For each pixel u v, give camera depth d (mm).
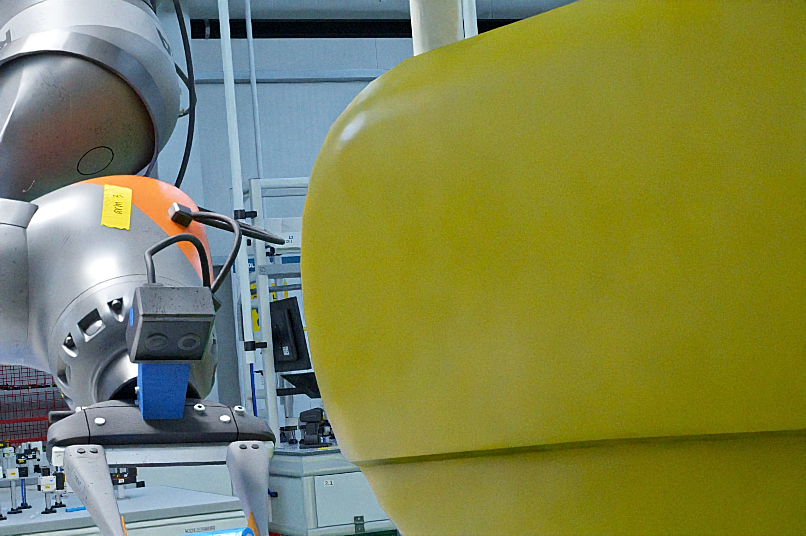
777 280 431
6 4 1211
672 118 457
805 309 425
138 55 1182
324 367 582
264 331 6958
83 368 998
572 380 489
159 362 945
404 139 545
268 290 6980
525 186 502
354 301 567
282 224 7198
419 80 542
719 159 445
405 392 548
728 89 442
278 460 6772
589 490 507
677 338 458
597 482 504
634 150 468
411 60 560
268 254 10723
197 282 1057
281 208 12260
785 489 451
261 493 919
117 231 1053
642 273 467
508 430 510
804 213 424
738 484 463
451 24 901
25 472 4803
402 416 549
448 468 556
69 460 916
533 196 499
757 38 434
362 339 564
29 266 1046
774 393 433
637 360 469
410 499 572
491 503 540
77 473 907
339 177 572
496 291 513
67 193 1084
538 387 500
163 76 1198
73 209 1065
